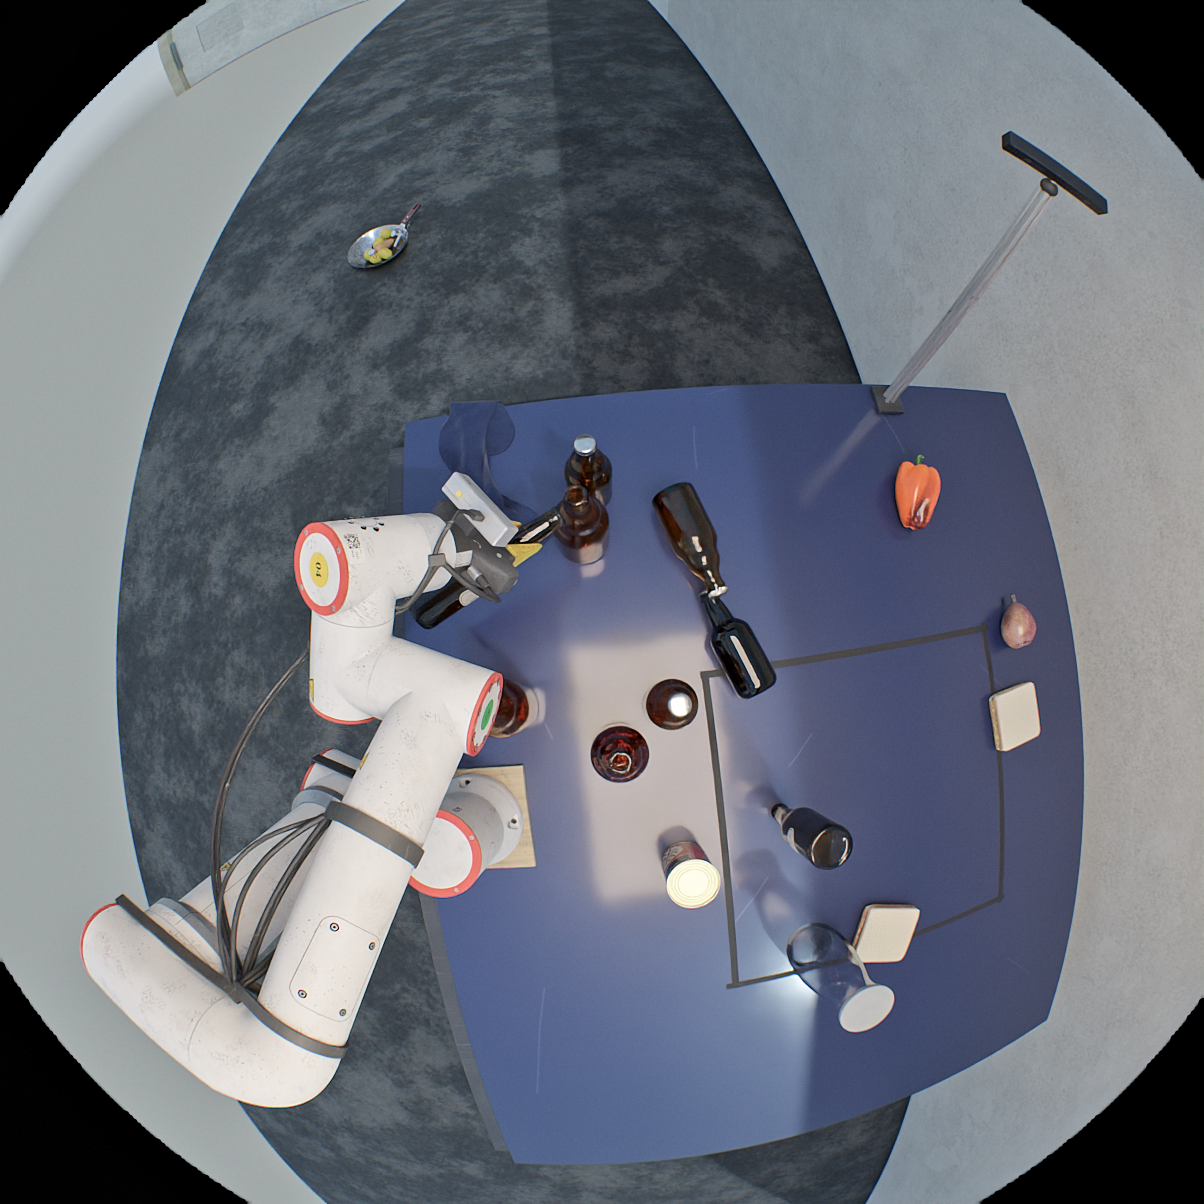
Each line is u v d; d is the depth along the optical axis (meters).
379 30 3.195
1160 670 0.663
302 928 0.289
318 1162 1.097
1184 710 0.576
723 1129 0.642
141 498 1.843
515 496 0.904
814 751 0.815
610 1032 0.709
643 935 0.753
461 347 1.951
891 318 1.579
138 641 1.703
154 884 1.472
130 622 1.720
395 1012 1.422
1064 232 0.677
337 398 1.913
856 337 1.866
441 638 0.854
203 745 1.622
